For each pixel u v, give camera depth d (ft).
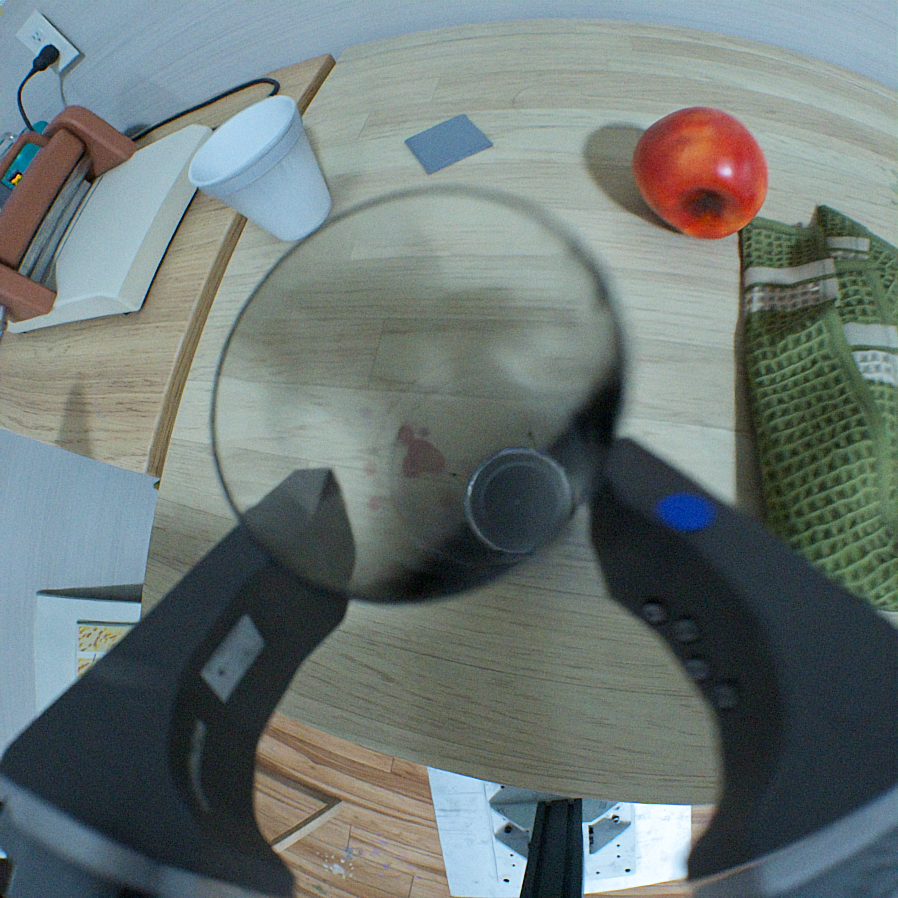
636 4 0.872
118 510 2.939
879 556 0.384
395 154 0.929
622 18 0.944
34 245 0.962
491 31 1.013
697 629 0.200
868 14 0.467
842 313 0.512
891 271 0.486
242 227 1.078
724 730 0.168
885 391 0.450
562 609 0.623
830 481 0.446
